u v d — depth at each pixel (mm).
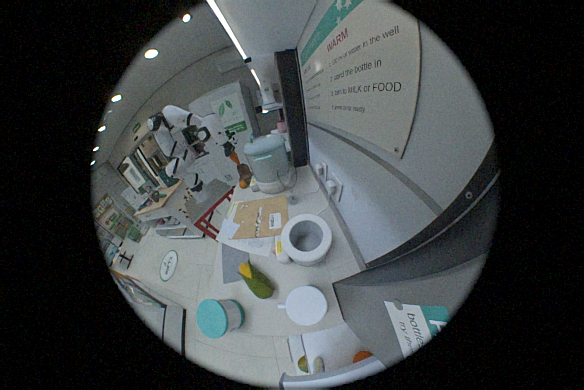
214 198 681
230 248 343
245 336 372
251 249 340
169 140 397
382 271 103
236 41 146
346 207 314
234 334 367
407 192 105
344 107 186
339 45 101
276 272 276
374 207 184
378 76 82
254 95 1618
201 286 712
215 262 297
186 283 687
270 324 149
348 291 122
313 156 568
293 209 470
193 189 599
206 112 1140
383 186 152
